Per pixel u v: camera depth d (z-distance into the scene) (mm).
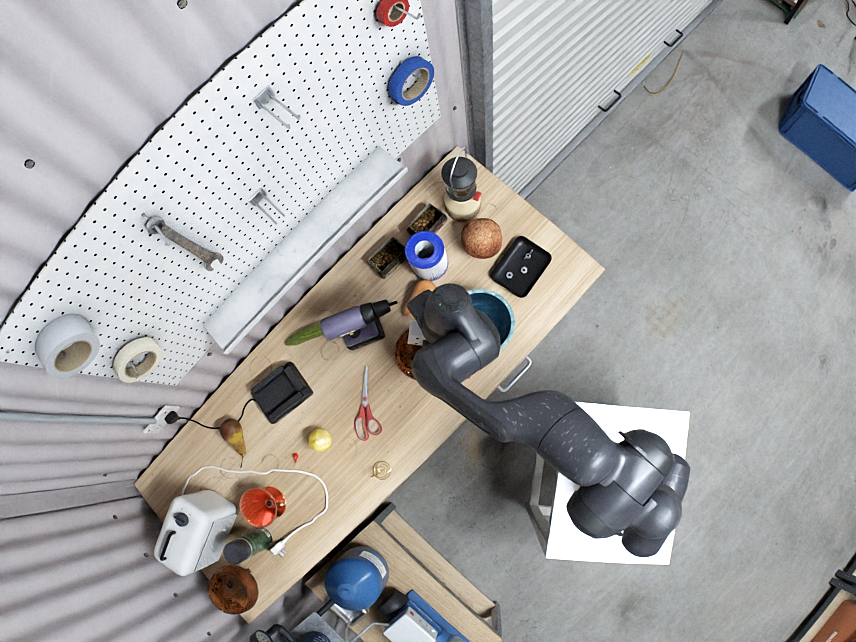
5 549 842
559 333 2301
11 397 797
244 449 1434
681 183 2366
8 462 875
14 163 526
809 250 2216
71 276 709
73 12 441
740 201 2311
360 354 1468
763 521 2002
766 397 2117
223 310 1149
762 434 2086
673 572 2019
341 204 1164
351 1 752
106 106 587
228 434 1400
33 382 824
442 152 1575
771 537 1978
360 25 816
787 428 2072
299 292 1527
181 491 1450
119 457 1311
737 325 2201
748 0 2543
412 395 1428
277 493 1413
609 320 2285
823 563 1900
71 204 652
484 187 1522
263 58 714
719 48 2493
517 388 2277
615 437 1417
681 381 2189
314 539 1379
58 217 640
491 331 988
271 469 1428
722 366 2175
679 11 2147
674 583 2007
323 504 1396
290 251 1156
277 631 1462
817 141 2177
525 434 843
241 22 661
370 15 813
